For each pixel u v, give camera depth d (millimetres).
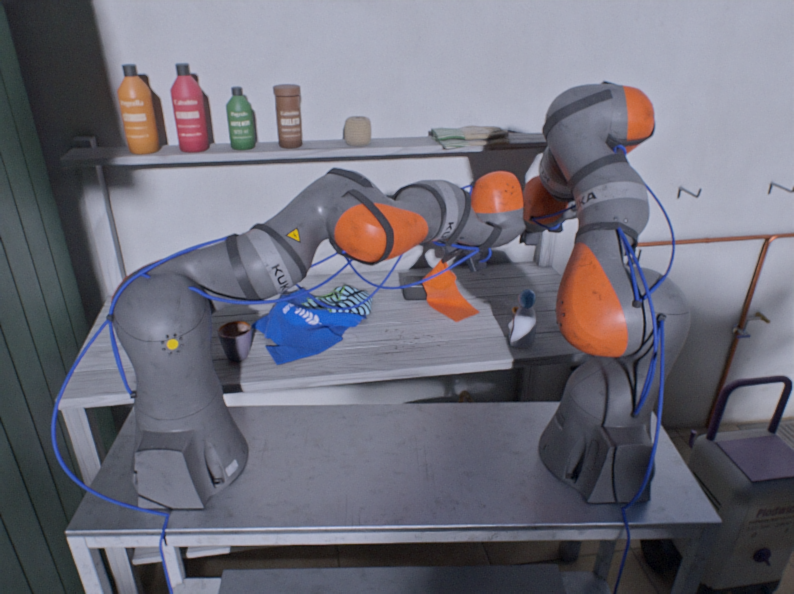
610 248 1124
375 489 1238
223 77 1702
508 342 1668
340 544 2112
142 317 1037
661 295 1082
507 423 1420
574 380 1241
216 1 1612
